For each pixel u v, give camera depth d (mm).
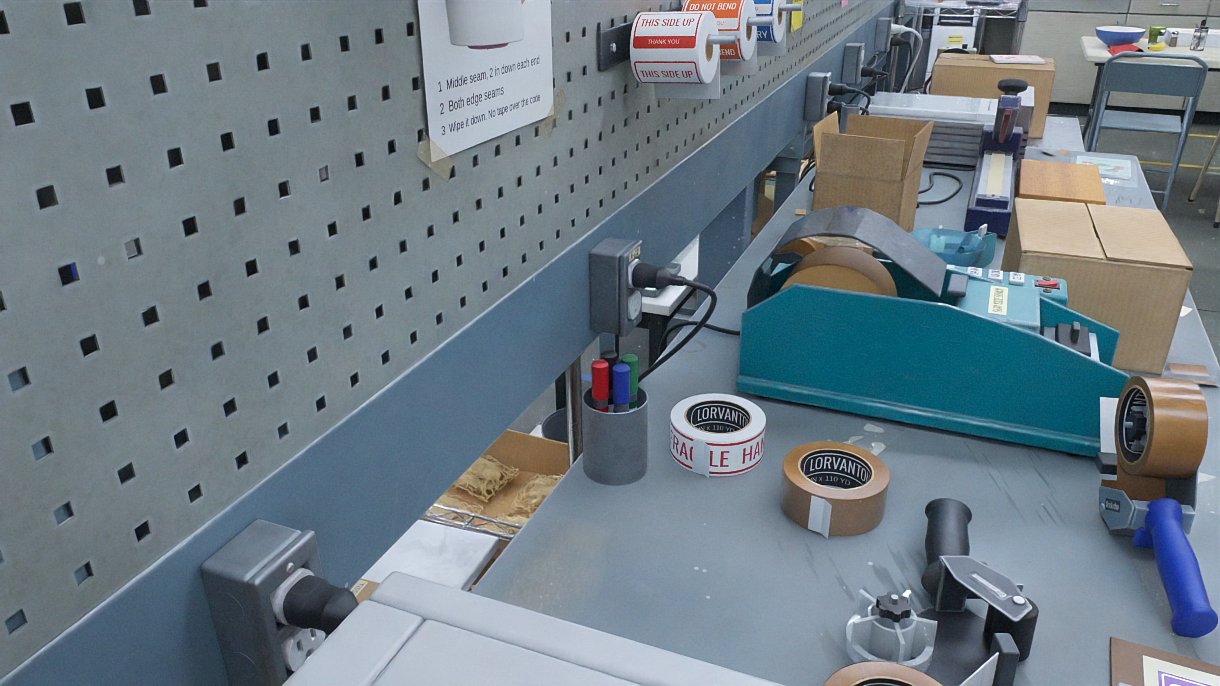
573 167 954
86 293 448
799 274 1162
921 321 1095
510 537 1566
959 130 2218
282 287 576
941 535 892
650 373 1293
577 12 903
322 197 597
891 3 3210
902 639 769
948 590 843
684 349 1360
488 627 356
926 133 1639
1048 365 1059
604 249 1027
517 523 1784
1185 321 1433
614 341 3247
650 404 1214
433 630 354
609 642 348
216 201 515
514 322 884
